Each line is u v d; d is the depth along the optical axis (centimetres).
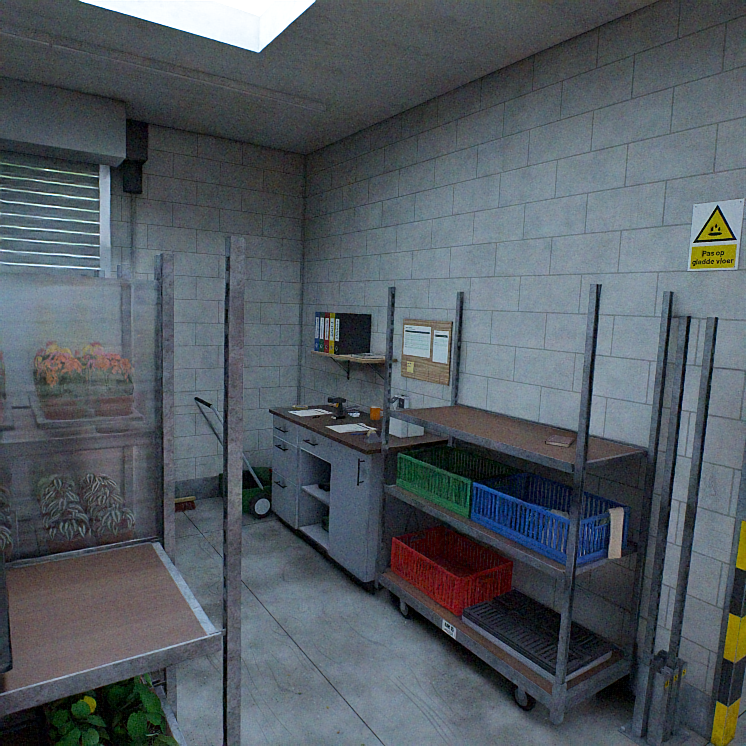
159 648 109.1
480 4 252.3
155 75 346.9
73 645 108.5
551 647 253.1
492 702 254.0
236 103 392.5
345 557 359.7
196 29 290.6
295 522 420.1
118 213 438.3
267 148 499.7
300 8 267.2
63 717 126.8
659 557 225.0
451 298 360.7
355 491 346.9
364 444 343.0
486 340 336.0
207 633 114.8
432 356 376.5
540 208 299.4
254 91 358.8
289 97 372.4
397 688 261.5
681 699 234.7
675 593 244.1
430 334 377.5
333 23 275.3
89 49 304.4
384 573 334.6
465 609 283.2
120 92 377.4
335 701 251.0
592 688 238.0
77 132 378.9
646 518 247.2
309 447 396.9
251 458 526.8
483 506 281.2
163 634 113.8
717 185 224.5
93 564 142.5
